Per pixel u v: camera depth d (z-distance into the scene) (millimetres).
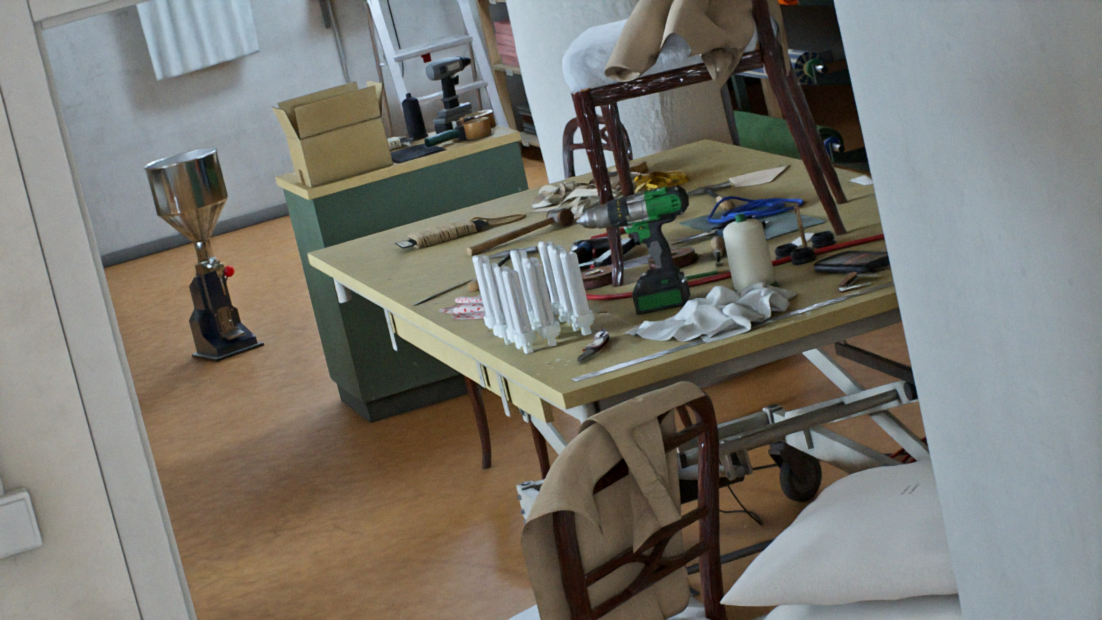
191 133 13471
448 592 6974
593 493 4472
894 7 3288
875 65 3386
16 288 3178
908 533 4125
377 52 13449
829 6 14288
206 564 7763
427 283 6450
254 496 8384
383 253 6978
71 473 3222
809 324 5212
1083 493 3169
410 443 8567
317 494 8230
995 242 3208
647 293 5574
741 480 6747
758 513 7000
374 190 8848
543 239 6642
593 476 4435
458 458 8250
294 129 8787
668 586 4698
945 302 3386
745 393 8190
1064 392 3145
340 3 13593
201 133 13485
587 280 5939
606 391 5118
